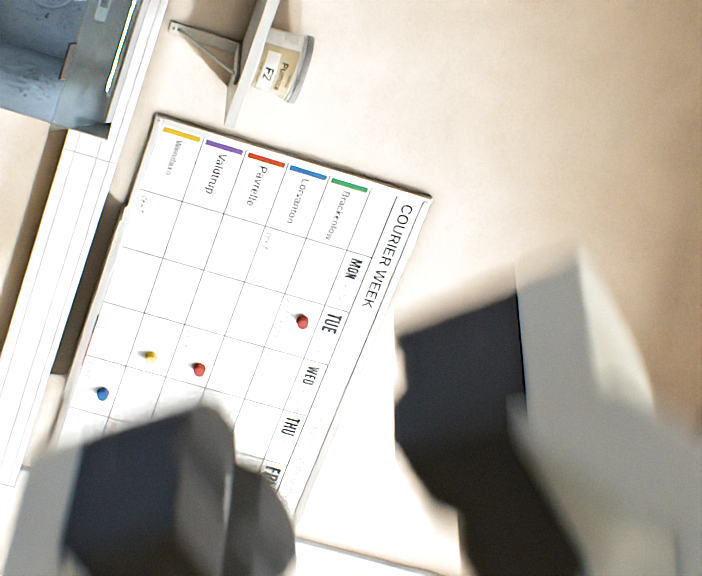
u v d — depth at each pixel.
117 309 3.650
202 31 3.358
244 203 3.536
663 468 0.097
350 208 3.548
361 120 3.466
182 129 3.448
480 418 0.109
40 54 3.237
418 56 3.403
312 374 3.742
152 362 3.691
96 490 0.123
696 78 3.441
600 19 3.375
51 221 3.492
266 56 3.230
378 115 3.462
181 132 3.456
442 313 0.120
